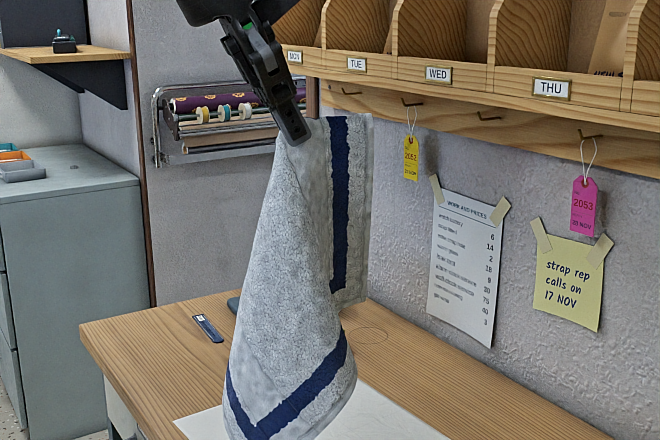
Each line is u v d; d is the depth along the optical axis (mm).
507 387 1034
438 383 1047
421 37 990
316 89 1400
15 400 2477
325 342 664
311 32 1307
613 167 842
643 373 876
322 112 1405
